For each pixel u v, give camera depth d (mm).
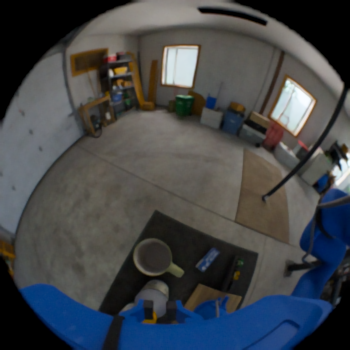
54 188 1136
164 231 381
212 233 1163
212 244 370
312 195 1839
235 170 1766
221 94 2243
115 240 986
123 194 1301
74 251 772
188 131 2299
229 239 1134
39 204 874
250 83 1602
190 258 337
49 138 1044
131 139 1961
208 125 2591
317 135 1283
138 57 1673
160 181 1471
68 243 794
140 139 1973
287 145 2263
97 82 1380
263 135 2087
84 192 1224
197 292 260
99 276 715
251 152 2191
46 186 1106
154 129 2230
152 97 2863
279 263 930
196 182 1526
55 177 1259
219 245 370
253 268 315
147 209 1238
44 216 821
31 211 714
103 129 2212
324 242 76
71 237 851
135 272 285
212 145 2087
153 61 1828
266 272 882
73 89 944
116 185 1359
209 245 368
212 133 2393
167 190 1407
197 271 312
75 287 508
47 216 848
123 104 2764
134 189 1360
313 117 1062
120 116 2532
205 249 359
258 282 818
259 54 756
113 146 1812
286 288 668
